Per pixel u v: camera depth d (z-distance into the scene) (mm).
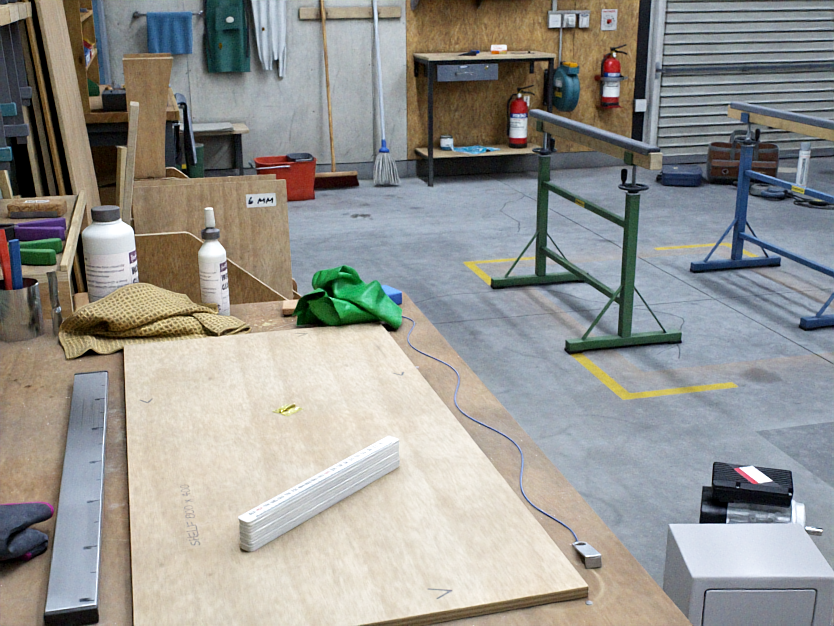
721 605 2045
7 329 1612
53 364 1521
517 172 7447
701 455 3016
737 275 4837
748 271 4902
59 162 2905
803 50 7708
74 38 3818
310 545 1007
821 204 6286
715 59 7561
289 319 1716
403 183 7070
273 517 1010
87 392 1375
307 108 6958
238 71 6699
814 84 7831
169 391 1387
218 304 1691
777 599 2040
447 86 7154
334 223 5919
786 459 2988
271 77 6835
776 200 6459
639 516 2676
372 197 6621
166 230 3101
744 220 4861
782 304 4404
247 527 987
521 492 1133
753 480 2416
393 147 7192
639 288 4643
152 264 2913
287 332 1616
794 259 4465
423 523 1046
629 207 3713
